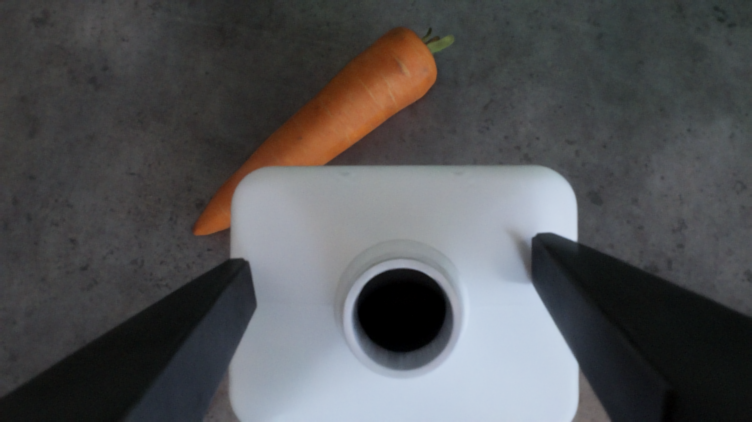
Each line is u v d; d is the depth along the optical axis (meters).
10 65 0.500
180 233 0.441
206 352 0.098
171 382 0.083
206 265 0.431
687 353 0.069
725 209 0.422
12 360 0.417
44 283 0.434
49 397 0.074
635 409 0.073
